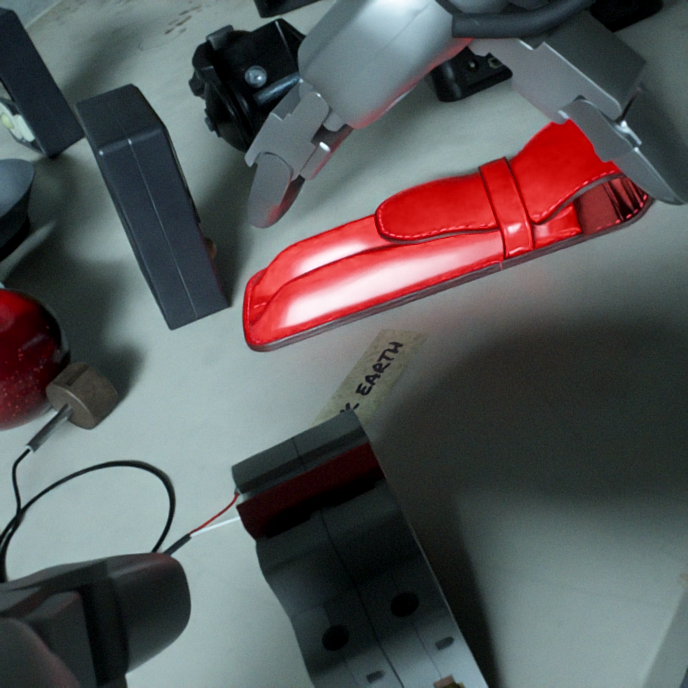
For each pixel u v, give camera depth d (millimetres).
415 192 468
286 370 447
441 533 350
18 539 427
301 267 479
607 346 388
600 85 378
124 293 547
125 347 507
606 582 313
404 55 376
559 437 363
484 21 353
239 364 463
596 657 296
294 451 297
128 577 231
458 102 573
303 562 268
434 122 565
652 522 323
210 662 344
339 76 391
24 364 453
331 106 403
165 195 462
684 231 422
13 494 451
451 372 408
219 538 385
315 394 428
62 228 633
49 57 898
